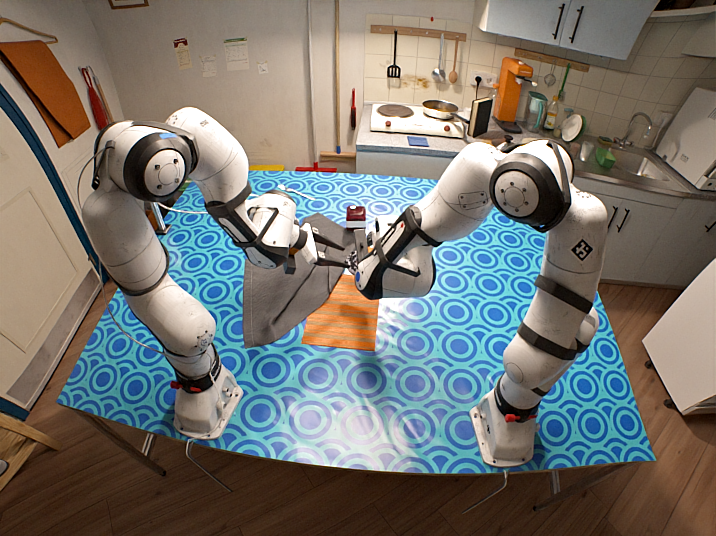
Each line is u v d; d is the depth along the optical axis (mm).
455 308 1163
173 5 1693
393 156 1782
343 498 1426
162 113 2223
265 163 2499
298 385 971
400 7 1691
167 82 2057
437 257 1327
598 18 1340
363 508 1395
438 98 2067
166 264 621
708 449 1465
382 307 1164
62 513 1257
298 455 835
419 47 1849
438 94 2048
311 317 1129
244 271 1263
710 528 1252
